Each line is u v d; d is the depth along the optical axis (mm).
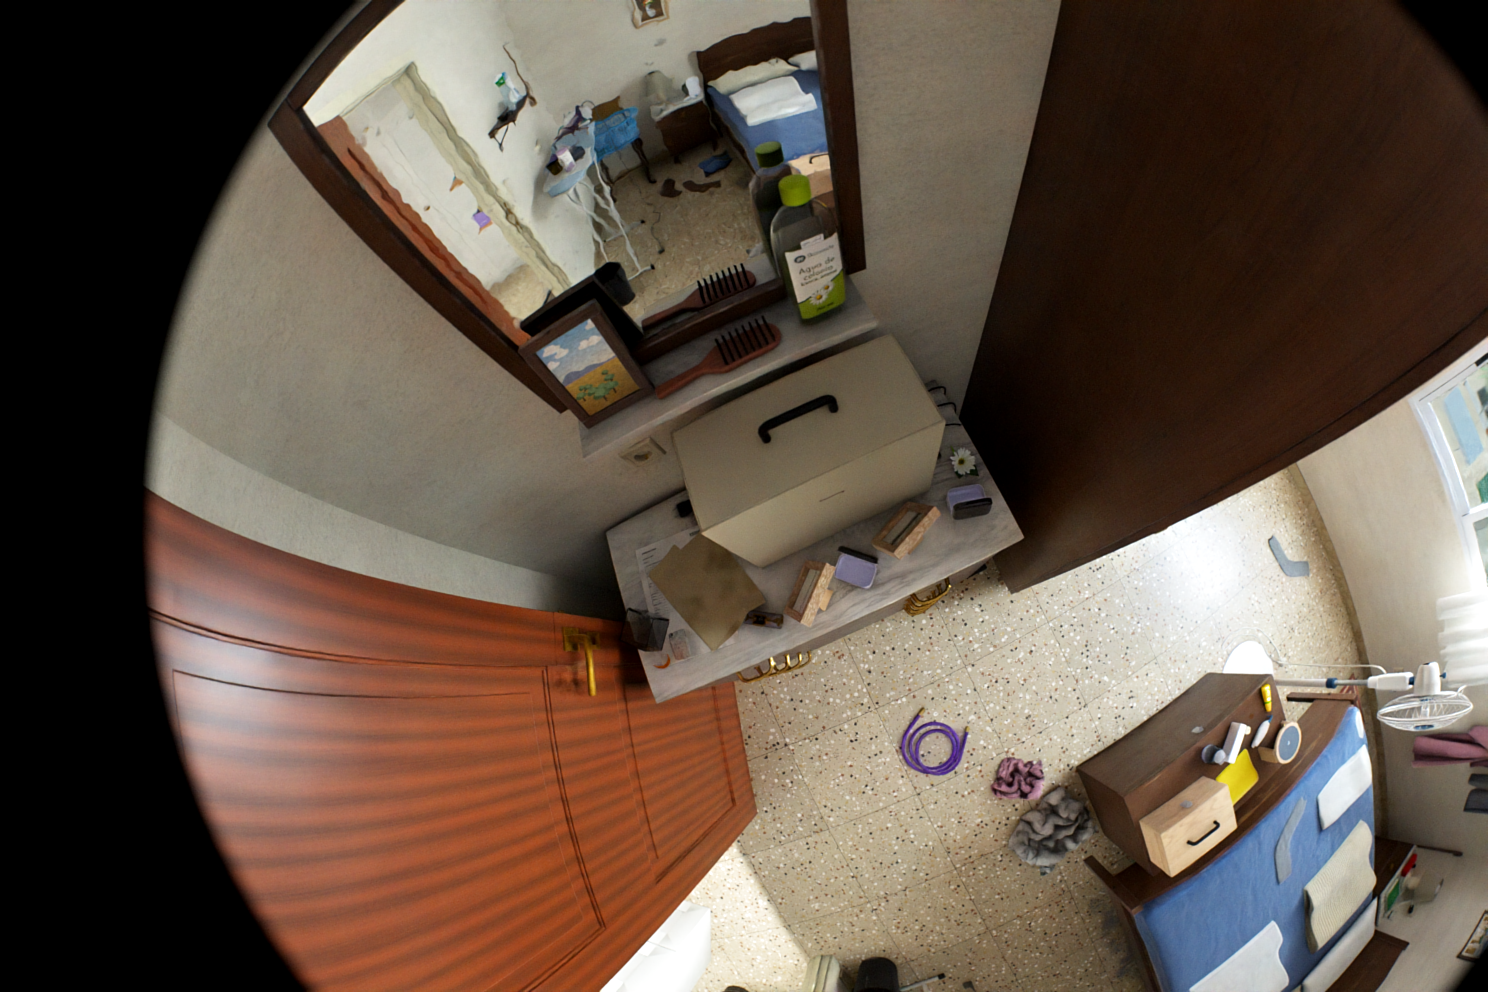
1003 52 345
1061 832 1434
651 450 844
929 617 1777
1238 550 1795
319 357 219
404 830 253
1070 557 1076
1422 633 1089
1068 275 619
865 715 1683
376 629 321
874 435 692
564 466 746
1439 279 110
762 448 692
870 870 1505
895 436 690
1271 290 305
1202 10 142
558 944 413
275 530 232
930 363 1050
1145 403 596
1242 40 138
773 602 968
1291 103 149
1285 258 268
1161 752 1290
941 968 1349
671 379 595
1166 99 270
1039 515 1160
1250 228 288
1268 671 1607
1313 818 972
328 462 329
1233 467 471
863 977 1231
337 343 233
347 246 164
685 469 687
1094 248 531
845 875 1500
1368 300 198
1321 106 122
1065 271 621
